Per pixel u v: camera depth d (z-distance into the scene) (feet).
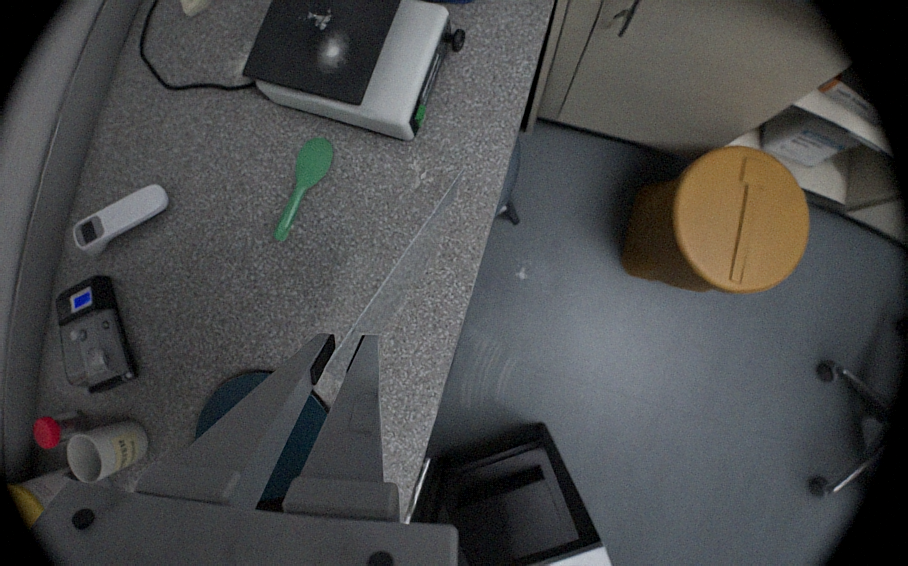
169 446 1.686
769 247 2.948
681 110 3.050
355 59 1.326
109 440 1.502
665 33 2.294
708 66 2.438
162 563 0.275
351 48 1.328
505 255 4.462
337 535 0.309
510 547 3.603
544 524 3.573
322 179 1.623
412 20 1.384
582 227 4.376
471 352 4.488
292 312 1.629
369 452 0.428
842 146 3.020
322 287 1.617
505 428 4.437
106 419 1.726
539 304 4.415
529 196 4.442
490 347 4.466
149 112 1.722
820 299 4.069
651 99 3.050
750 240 2.966
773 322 4.132
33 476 1.789
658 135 3.567
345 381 0.553
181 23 1.714
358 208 1.605
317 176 1.607
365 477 0.396
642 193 4.116
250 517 0.320
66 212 1.741
